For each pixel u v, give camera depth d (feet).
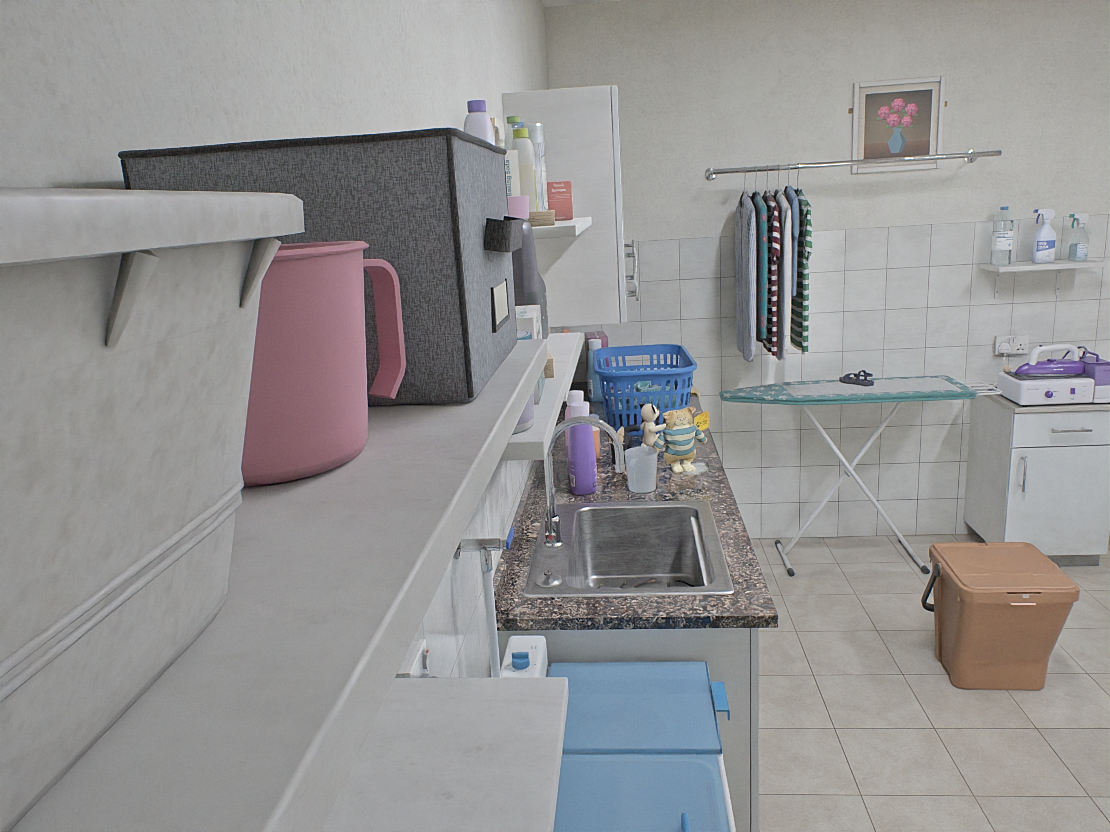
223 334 0.723
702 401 14.009
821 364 13.680
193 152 1.673
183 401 0.674
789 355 13.688
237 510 1.197
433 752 2.498
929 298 13.268
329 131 3.170
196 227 0.576
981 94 12.462
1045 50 12.241
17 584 0.510
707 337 13.731
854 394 12.378
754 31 12.515
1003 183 12.746
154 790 0.611
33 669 0.537
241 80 2.449
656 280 13.570
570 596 6.417
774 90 12.697
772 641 11.188
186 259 0.635
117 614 0.636
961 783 8.341
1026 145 12.584
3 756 0.529
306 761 0.636
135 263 0.535
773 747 9.057
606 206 7.946
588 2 12.574
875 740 9.066
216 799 0.597
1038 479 12.297
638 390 10.986
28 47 1.571
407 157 1.646
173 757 0.648
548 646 6.210
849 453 14.013
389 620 0.854
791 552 13.894
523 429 3.119
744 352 12.759
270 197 0.704
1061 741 8.864
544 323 5.106
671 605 6.182
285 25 2.789
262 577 0.966
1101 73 12.252
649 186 13.210
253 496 1.254
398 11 4.234
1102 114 12.388
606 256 8.064
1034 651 9.555
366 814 2.257
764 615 5.953
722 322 13.648
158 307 0.609
